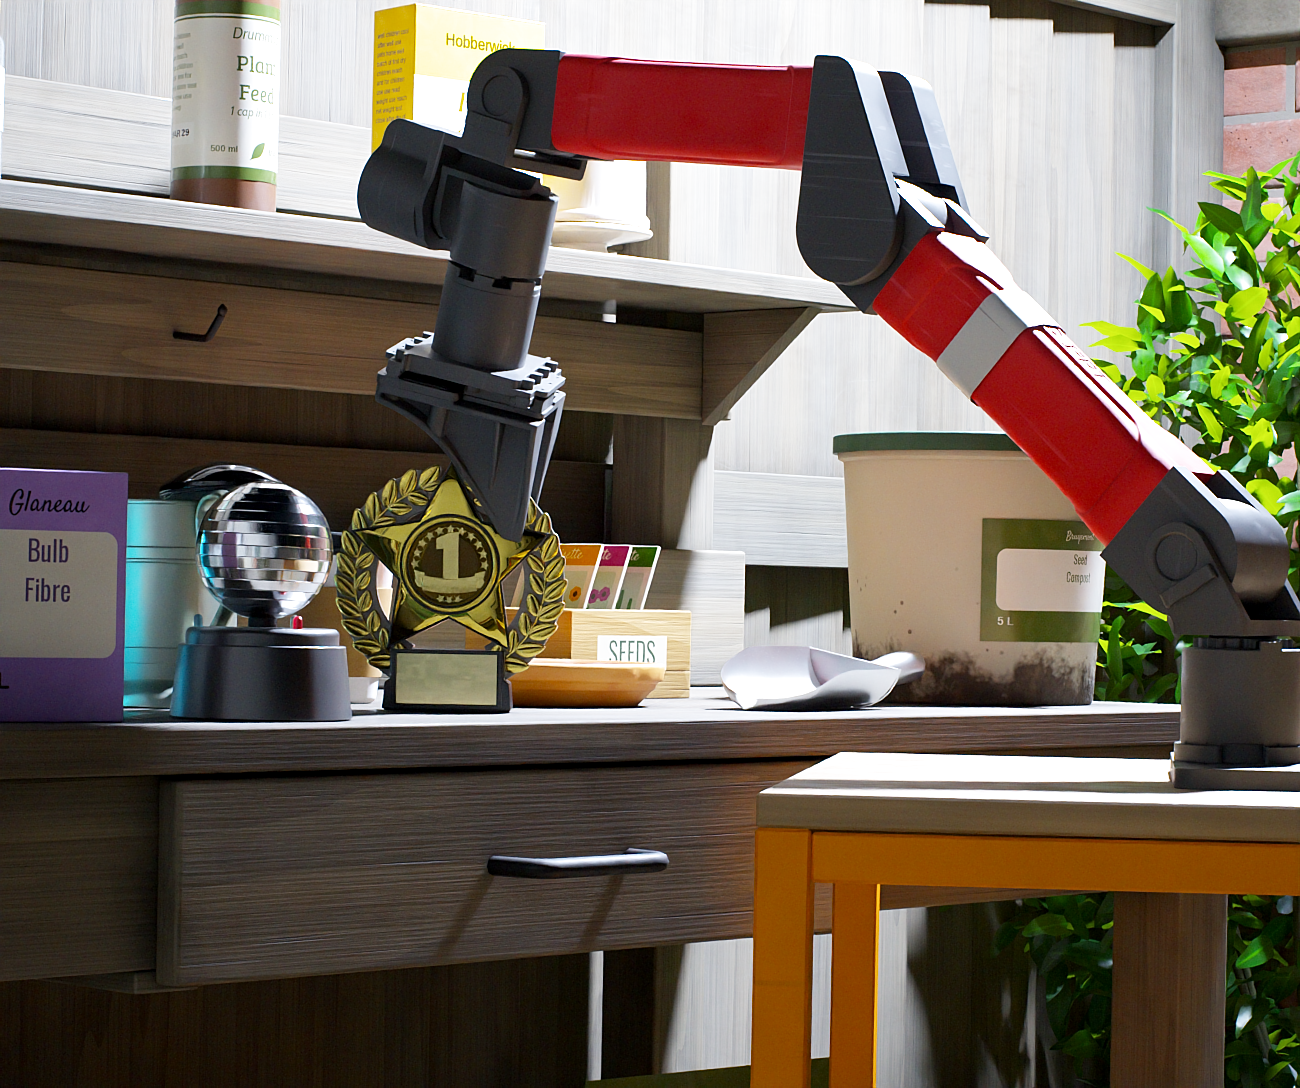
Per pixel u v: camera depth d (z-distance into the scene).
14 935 1.725
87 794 1.758
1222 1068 2.499
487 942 1.938
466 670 2.085
